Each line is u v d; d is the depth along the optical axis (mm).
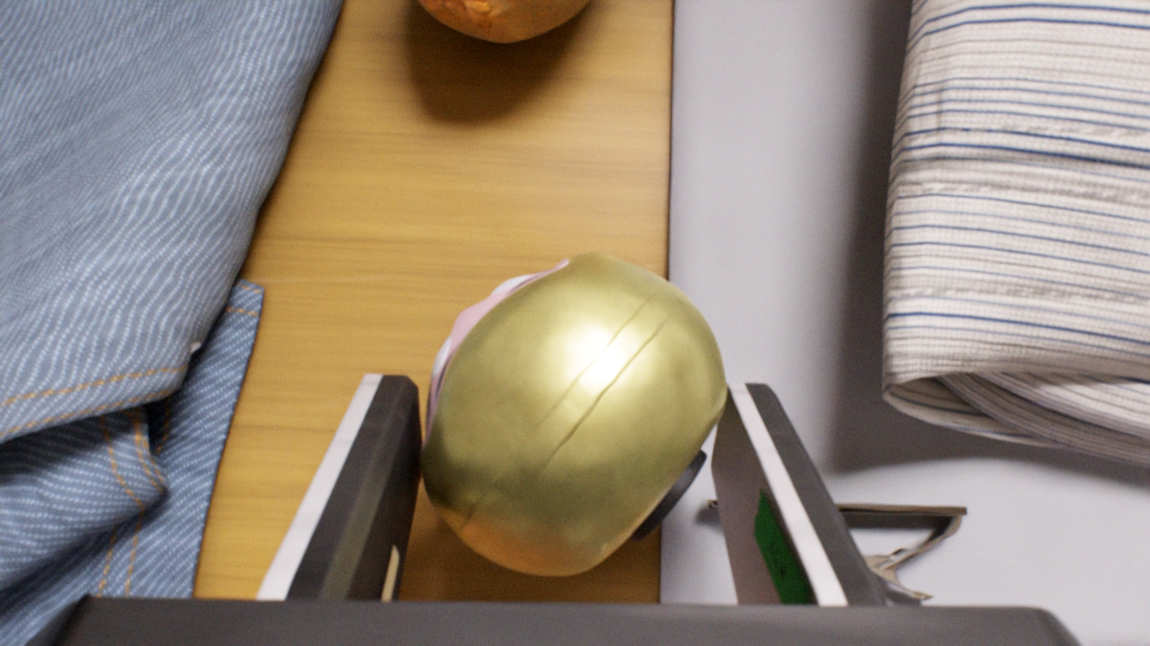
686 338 112
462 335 118
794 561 93
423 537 161
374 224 175
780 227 174
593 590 160
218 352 164
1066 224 135
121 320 140
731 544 124
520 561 113
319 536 90
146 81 166
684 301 119
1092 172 133
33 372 132
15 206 160
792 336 169
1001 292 136
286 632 64
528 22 159
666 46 185
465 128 180
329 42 178
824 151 178
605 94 183
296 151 178
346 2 186
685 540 159
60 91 171
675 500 121
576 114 181
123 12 175
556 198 177
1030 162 133
